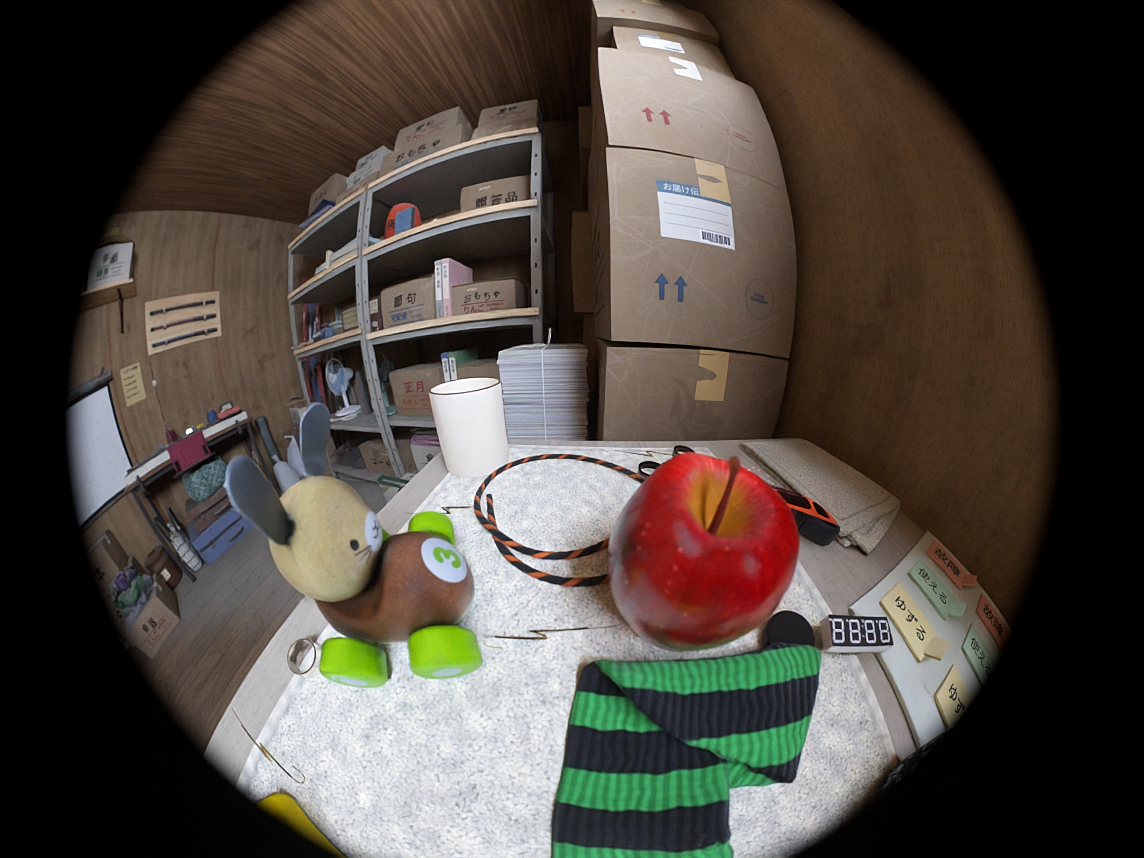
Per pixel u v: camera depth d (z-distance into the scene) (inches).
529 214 25.01
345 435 59.41
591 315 27.86
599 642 2.92
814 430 9.30
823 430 8.57
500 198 26.69
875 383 4.94
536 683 2.20
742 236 8.13
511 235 31.58
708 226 8.25
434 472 8.45
